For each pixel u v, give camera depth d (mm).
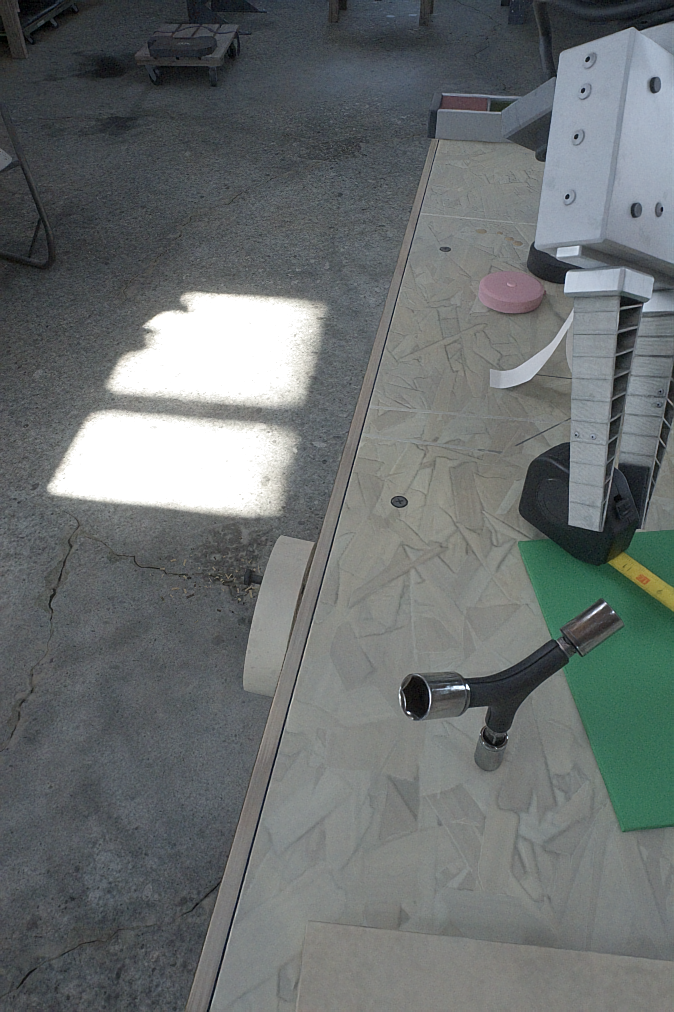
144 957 1128
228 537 1738
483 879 292
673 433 485
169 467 1912
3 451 1959
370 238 2824
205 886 1199
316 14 5331
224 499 1828
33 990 1098
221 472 1897
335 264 2680
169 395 2129
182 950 1134
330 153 3439
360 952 264
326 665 362
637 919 282
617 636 368
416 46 4722
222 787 1314
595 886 290
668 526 426
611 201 307
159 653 1513
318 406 2090
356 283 2581
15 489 1856
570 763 326
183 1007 1082
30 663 1497
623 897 287
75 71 4370
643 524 386
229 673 1479
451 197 749
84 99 4006
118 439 1992
